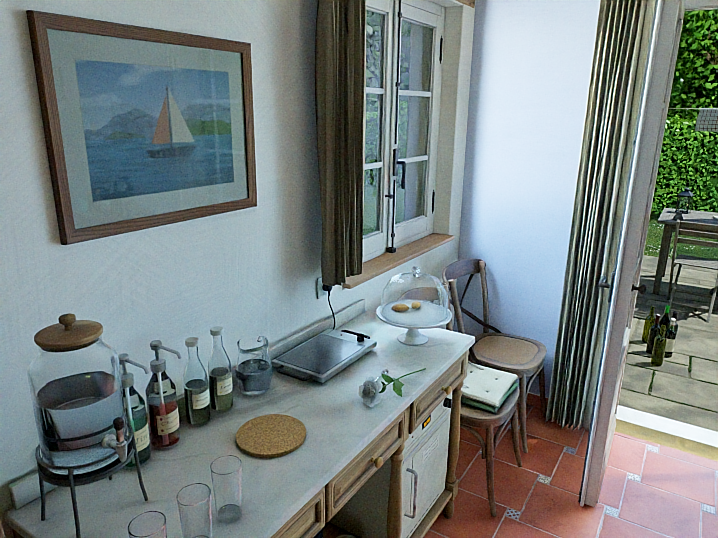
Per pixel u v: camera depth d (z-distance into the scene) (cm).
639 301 514.1
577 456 281.8
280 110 175.2
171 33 134.2
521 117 293.1
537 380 324.0
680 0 202.6
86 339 104.3
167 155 140.7
